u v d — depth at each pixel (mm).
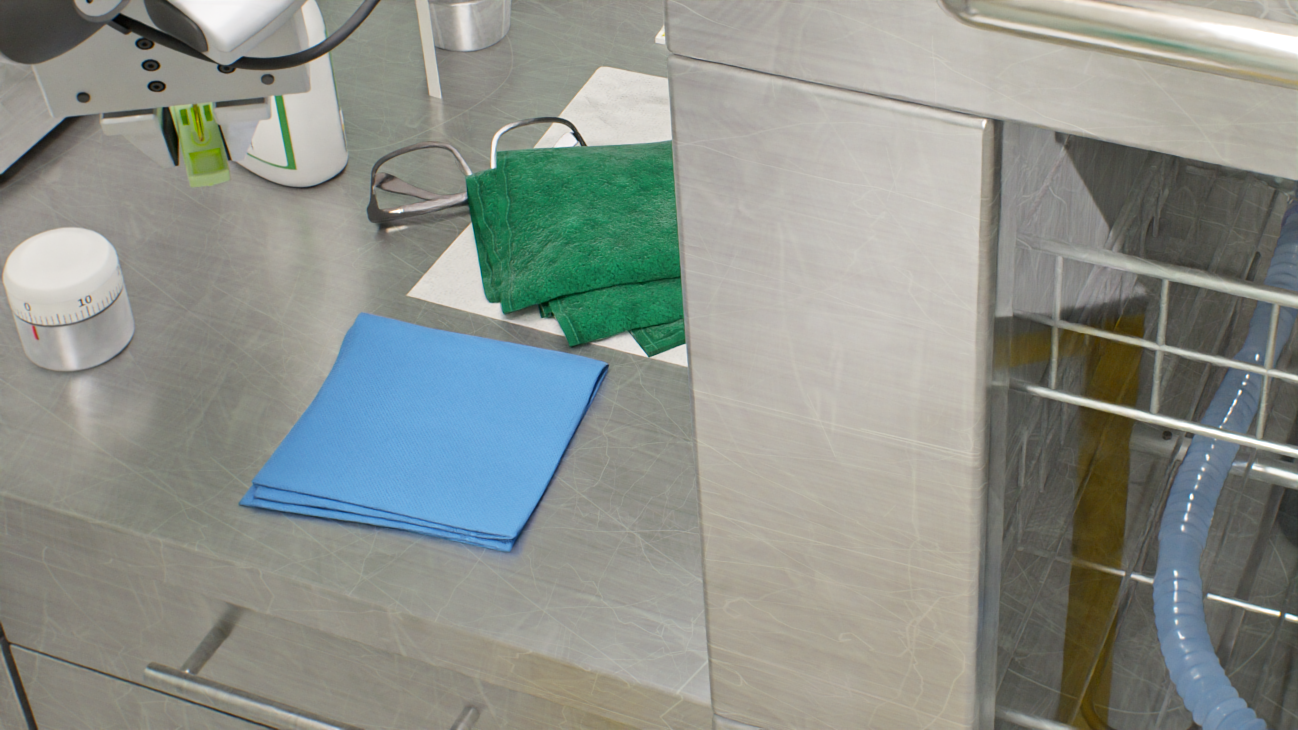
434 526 1147
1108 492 1304
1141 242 1332
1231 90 685
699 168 783
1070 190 1208
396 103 1467
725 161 777
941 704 900
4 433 1218
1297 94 677
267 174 1392
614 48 1516
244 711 1201
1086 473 1208
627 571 1128
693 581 1122
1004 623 1225
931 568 856
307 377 1251
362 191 1390
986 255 759
